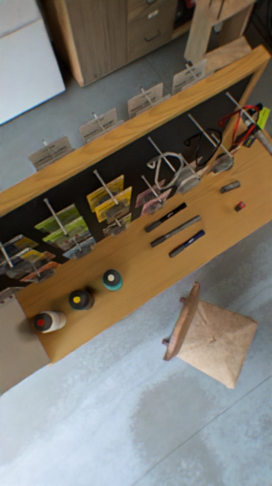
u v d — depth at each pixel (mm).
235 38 2361
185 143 811
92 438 1910
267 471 1905
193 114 739
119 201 729
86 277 1252
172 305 2101
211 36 2601
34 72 2044
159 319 2079
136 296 1241
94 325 1212
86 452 1893
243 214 1330
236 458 1910
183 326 1173
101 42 2097
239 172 1374
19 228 732
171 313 2089
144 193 896
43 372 1986
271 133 2416
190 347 1729
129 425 1931
